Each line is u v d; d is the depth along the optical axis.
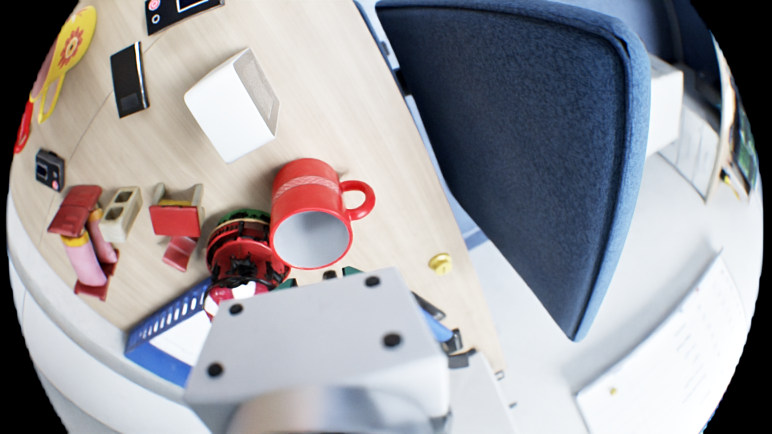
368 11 0.839
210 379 0.072
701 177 0.946
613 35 0.098
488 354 0.896
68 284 0.324
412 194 0.408
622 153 0.144
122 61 0.183
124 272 0.356
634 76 0.101
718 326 0.597
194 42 0.217
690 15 0.533
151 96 0.232
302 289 0.118
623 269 1.117
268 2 0.216
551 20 0.133
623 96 0.118
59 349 0.220
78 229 0.204
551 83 0.166
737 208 0.751
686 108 0.869
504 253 0.478
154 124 0.253
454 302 0.613
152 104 0.238
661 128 0.922
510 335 1.214
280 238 0.315
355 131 0.331
